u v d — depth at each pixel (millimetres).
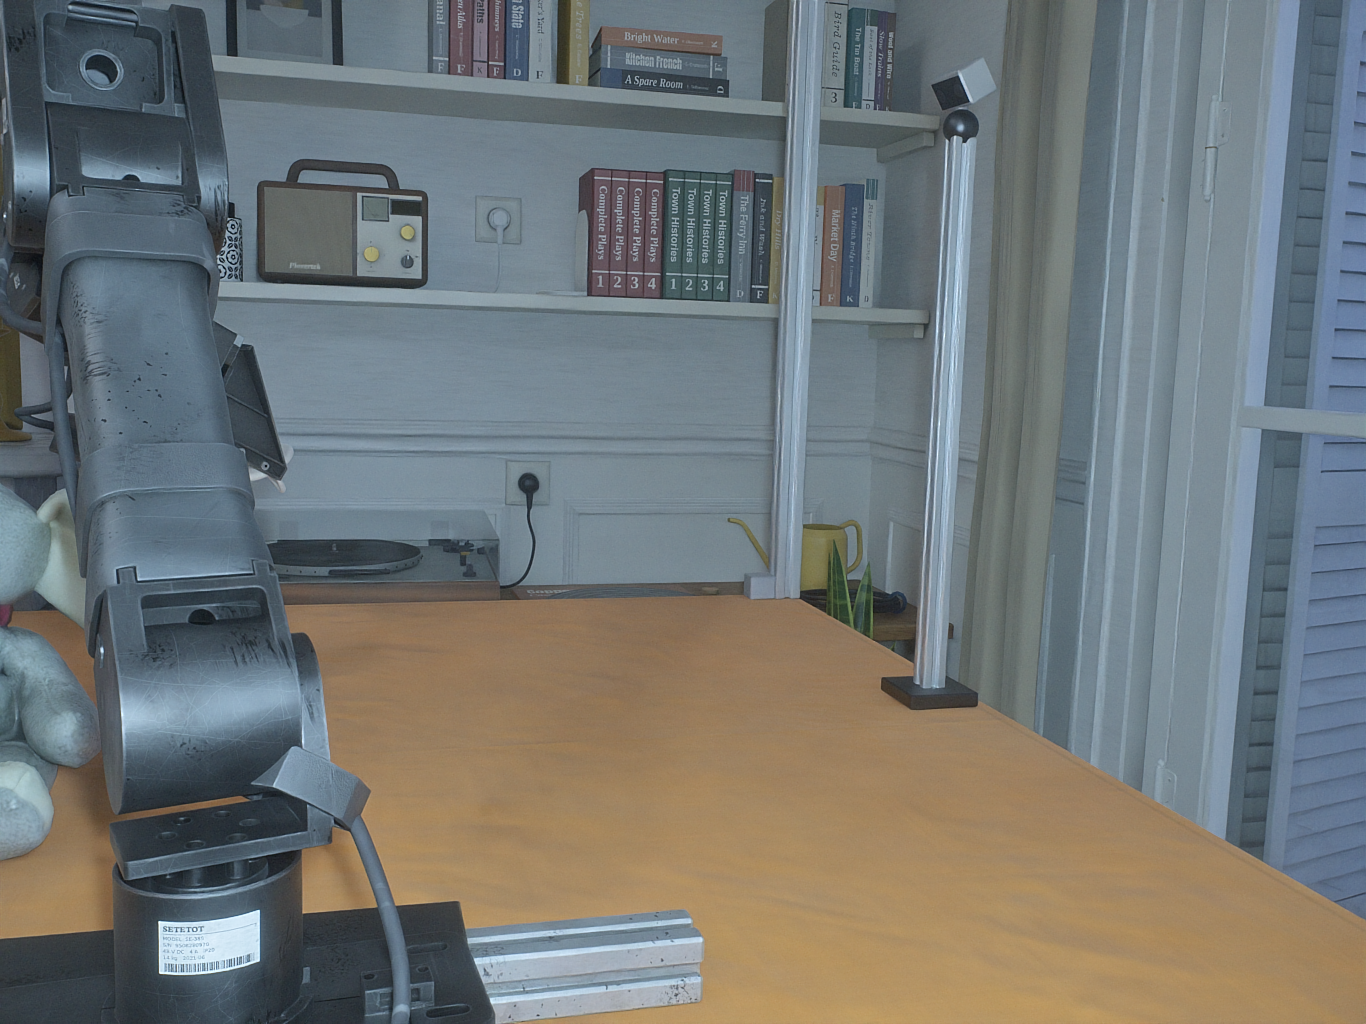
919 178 2279
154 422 465
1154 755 1657
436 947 486
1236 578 1529
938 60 2204
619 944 523
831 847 710
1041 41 1644
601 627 1254
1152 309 1599
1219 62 1529
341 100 2091
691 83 2095
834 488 2484
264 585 440
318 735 430
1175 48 1555
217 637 422
